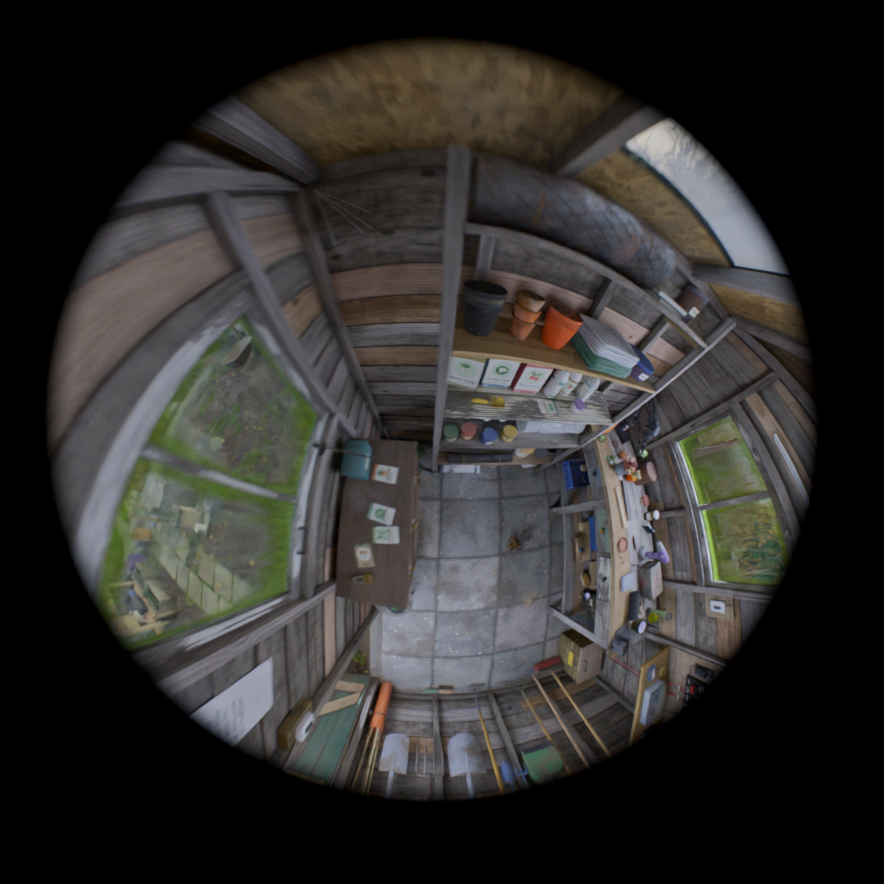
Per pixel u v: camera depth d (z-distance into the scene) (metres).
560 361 0.506
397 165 0.179
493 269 0.492
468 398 0.860
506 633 0.906
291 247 0.306
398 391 1.192
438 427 0.918
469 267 0.498
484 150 0.139
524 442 1.157
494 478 1.773
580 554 1.044
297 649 0.228
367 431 1.314
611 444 1.026
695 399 0.447
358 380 1.022
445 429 1.116
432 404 1.310
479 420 1.239
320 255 0.403
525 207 0.178
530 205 0.170
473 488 1.726
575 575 0.994
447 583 1.247
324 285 0.503
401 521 0.746
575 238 0.204
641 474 0.782
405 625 0.997
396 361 0.958
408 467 0.876
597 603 0.565
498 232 0.209
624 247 0.163
